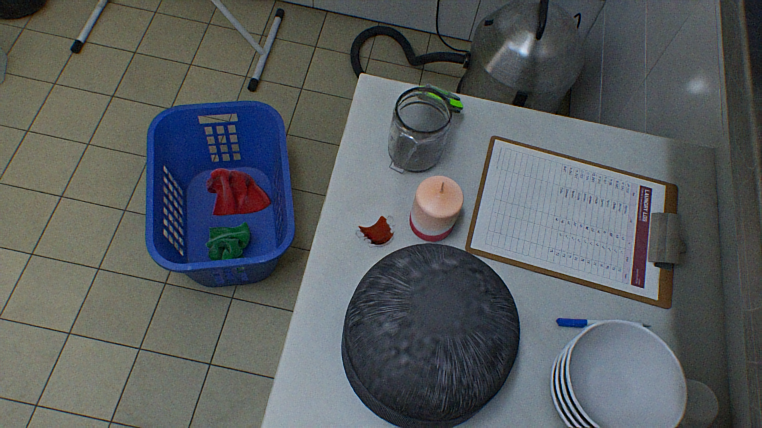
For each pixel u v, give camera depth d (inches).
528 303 36.94
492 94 76.69
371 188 39.60
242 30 85.23
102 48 87.83
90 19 88.74
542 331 36.22
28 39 87.43
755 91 18.41
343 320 35.50
